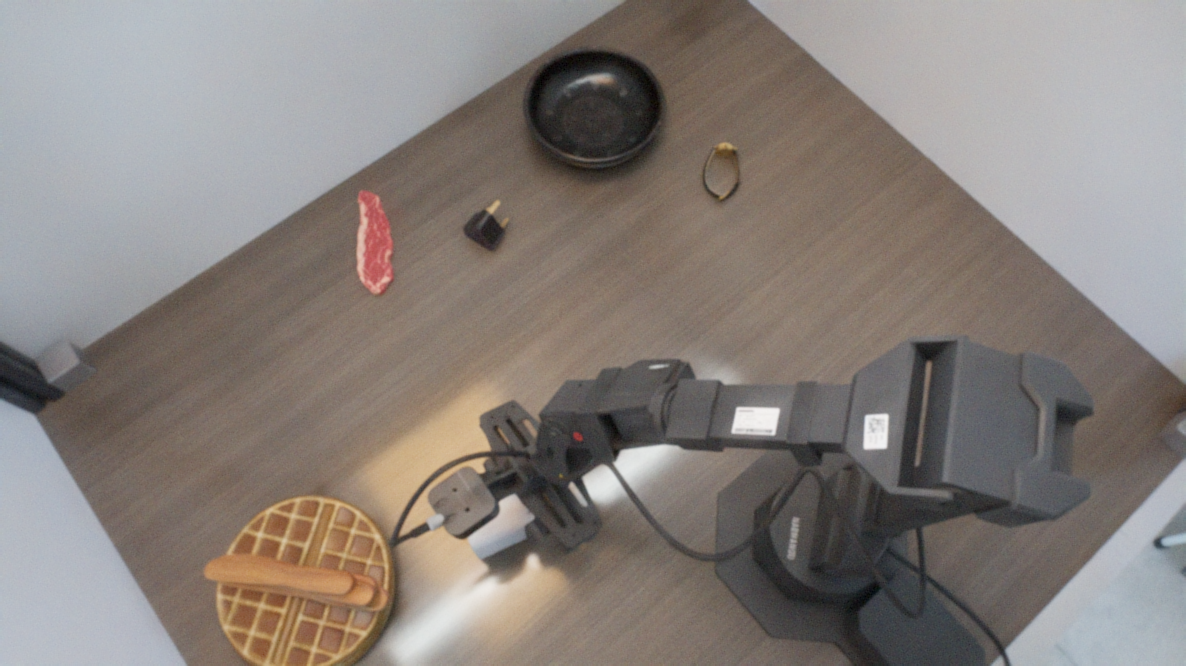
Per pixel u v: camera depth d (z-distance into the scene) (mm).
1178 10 705
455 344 949
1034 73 856
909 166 1050
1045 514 439
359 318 959
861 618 794
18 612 614
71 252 823
